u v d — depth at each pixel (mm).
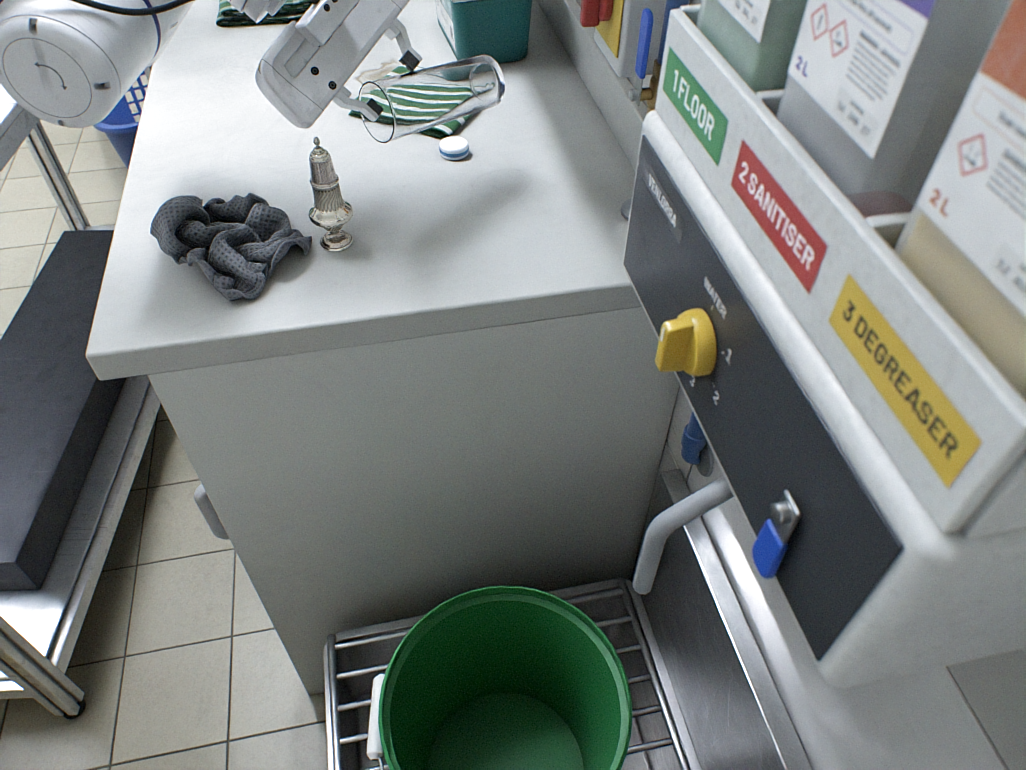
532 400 934
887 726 629
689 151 500
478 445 977
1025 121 258
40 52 635
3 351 1670
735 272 446
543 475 1056
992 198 277
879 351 335
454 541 1133
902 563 330
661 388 969
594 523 1180
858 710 669
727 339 465
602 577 1318
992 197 277
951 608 350
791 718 803
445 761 1010
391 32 808
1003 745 499
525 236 876
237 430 865
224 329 768
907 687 594
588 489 1106
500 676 1039
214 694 1423
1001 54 264
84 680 1439
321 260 844
